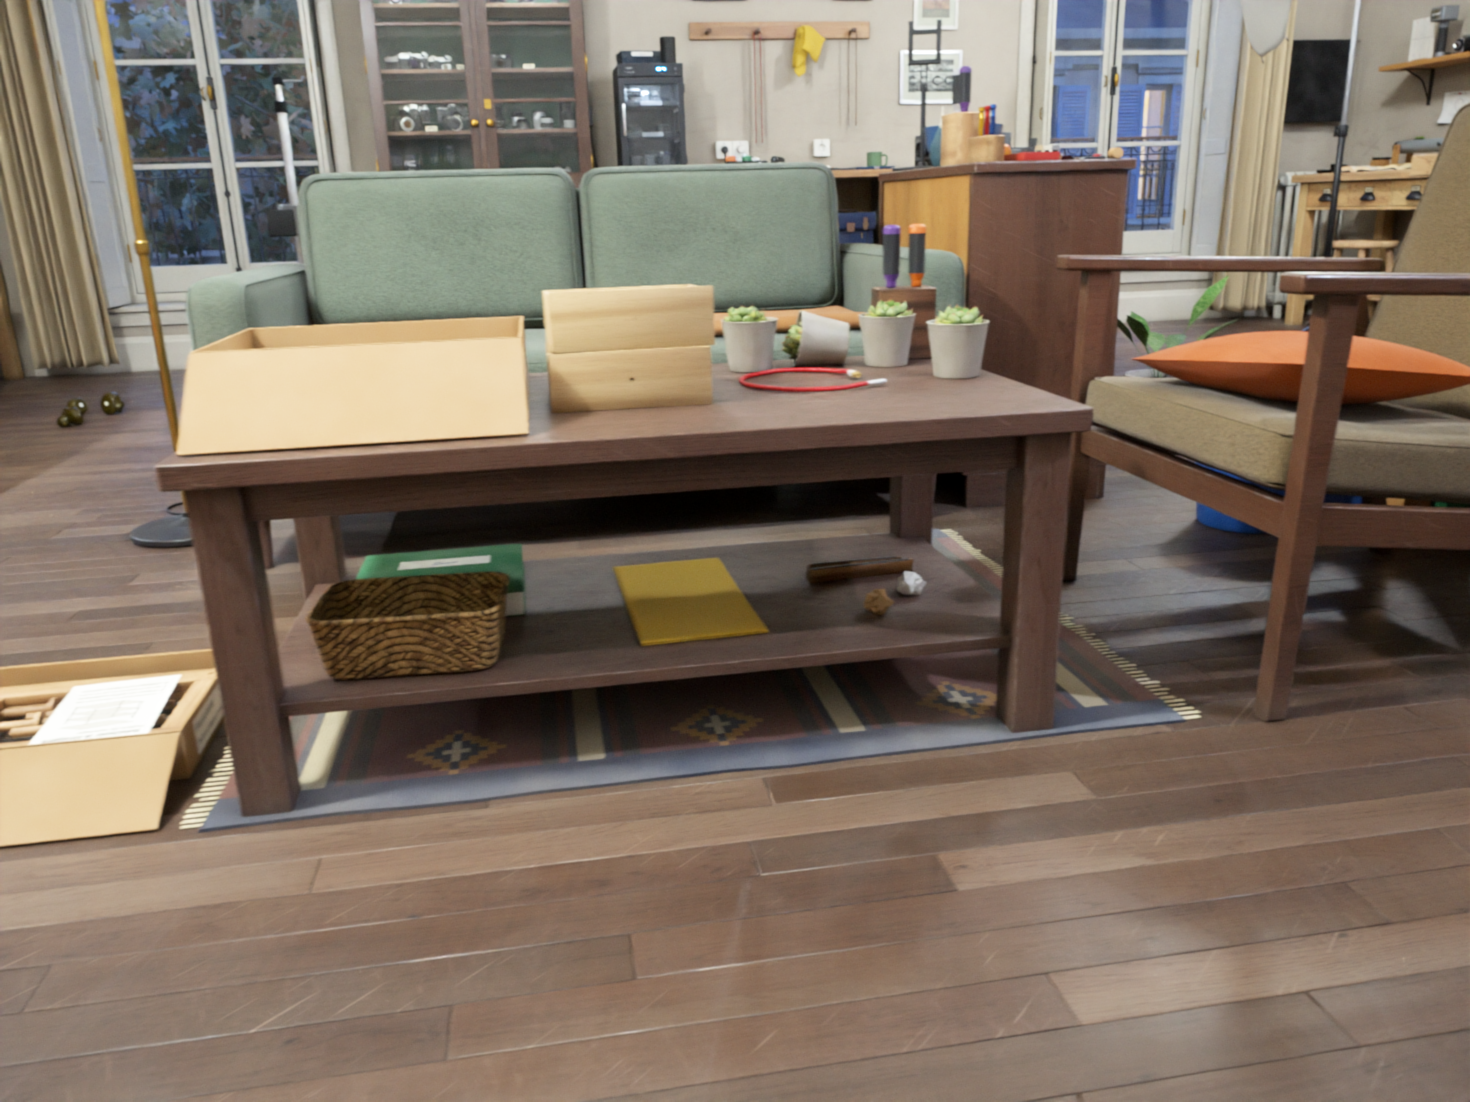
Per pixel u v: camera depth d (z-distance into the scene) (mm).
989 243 2511
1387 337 2012
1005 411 1390
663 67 5285
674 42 5306
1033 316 2578
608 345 1462
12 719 1653
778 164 2835
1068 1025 996
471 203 2678
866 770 1455
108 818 1365
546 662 1470
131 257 5748
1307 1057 951
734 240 2802
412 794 1421
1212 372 1731
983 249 2513
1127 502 2690
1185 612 1971
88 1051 1001
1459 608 1950
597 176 2763
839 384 1638
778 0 5719
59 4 5134
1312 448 1442
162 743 1450
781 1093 930
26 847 1335
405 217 2663
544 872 1252
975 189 2471
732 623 1573
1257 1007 1011
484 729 1595
